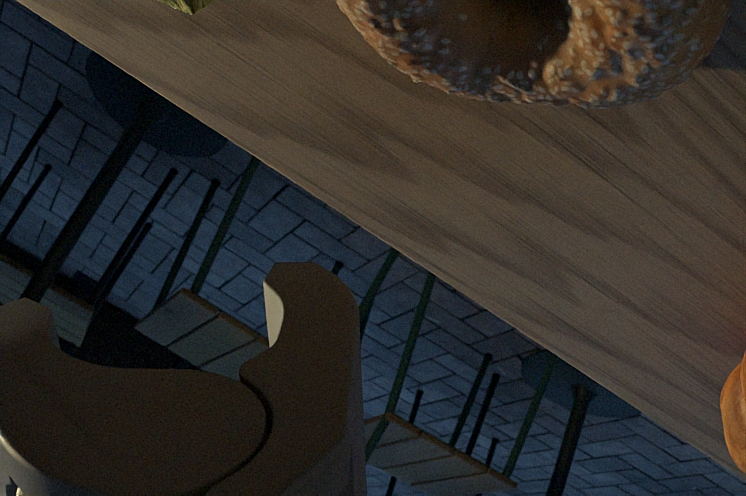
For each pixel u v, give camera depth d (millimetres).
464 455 1931
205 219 2463
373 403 3211
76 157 2451
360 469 201
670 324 287
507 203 266
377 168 277
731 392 259
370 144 268
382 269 1988
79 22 271
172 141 2134
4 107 2369
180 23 252
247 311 2923
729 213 229
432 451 1951
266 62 253
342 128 266
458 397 2853
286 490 142
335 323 195
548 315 314
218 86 272
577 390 2384
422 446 1947
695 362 302
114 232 2802
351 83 246
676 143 215
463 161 257
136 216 2629
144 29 261
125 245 2170
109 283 2495
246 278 2698
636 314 290
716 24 158
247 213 2336
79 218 1844
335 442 154
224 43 253
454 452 1933
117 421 161
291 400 167
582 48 173
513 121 234
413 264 2223
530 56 183
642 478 2862
